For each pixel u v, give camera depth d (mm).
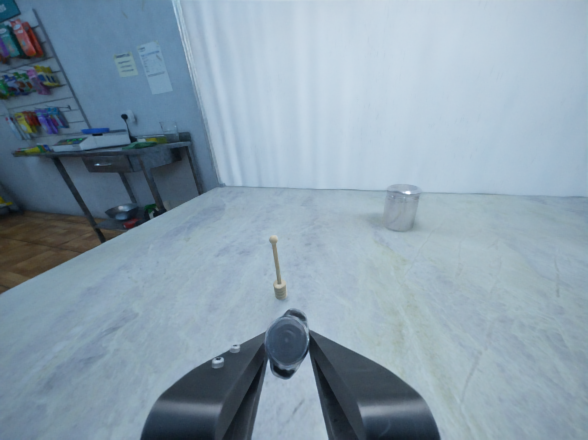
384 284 320
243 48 646
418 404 54
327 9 541
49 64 1702
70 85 1752
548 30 445
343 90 609
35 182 2652
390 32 521
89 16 1430
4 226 2567
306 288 324
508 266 335
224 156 854
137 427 187
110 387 218
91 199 2437
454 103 544
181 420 52
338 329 258
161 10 1271
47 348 264
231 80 702
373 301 292
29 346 269
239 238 483
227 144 816
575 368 202
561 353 215
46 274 410
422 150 617
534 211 494
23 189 2833
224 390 60
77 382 225
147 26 1340
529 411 177
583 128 492
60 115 1902
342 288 319
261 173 828
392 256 380
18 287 380
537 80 482
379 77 570
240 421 81
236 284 344
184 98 1490
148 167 1313
